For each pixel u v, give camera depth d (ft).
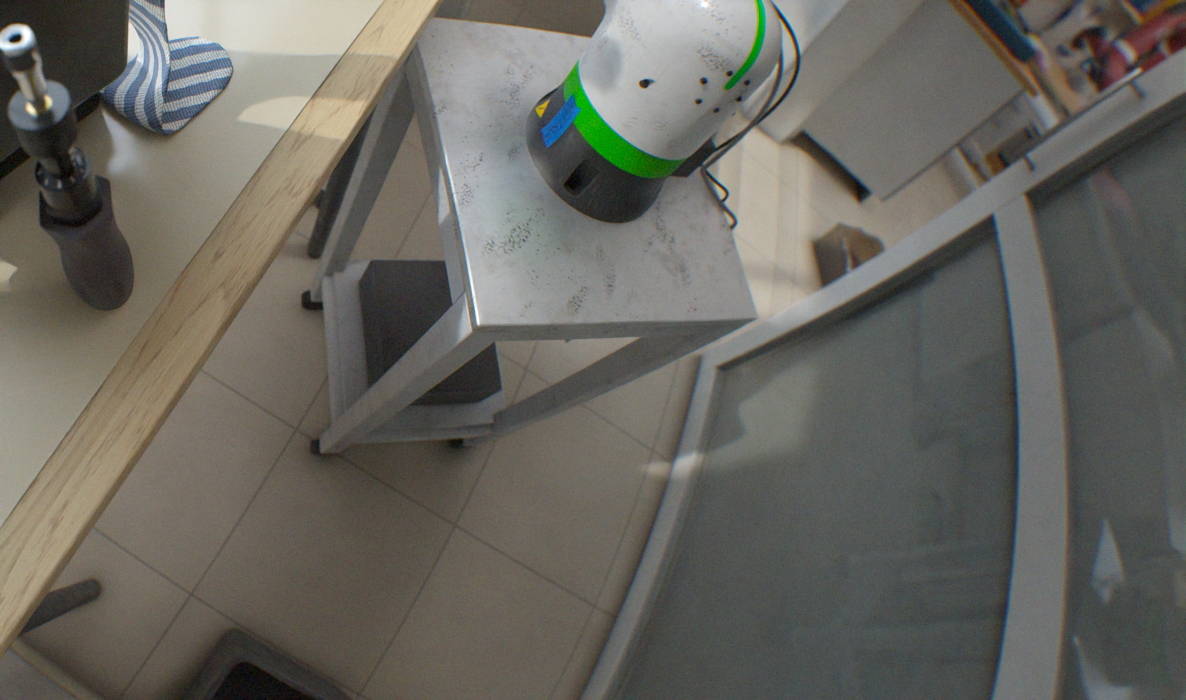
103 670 3.498
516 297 1.560
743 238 4.678
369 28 1.661
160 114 1.422
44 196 0.935
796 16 4.498
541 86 1.851
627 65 1.258
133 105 1.466
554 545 3.742
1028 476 0.914
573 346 4.295
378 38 1.645
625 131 1.372
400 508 3.883
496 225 1.643
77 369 1.281
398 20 1.677
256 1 1.695
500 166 1.721
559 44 1.937
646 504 3.812
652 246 1.622
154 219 1.414
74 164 0.889
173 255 1.379
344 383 3.479
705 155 1.534
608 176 1.523
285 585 3.708
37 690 2.992
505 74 1.866
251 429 4.100
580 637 3.480
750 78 1.035
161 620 3.627
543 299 1.557
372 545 3.795
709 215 1.670
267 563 3.764
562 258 1.605
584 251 1.614
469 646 3.511
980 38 2.474
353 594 3.676
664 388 4.147
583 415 4.089
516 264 1.597
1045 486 0.818
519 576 3.674
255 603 3.667
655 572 3.378
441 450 4.025
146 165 1.471
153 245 1.389
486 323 1.532
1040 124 3.036
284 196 1.440
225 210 1.422
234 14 1.673
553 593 3.614
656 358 1.950
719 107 1.148
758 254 4.613
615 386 2.322
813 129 4.838
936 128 3.463
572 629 3.506
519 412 3.071
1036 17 3.595
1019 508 0.909
